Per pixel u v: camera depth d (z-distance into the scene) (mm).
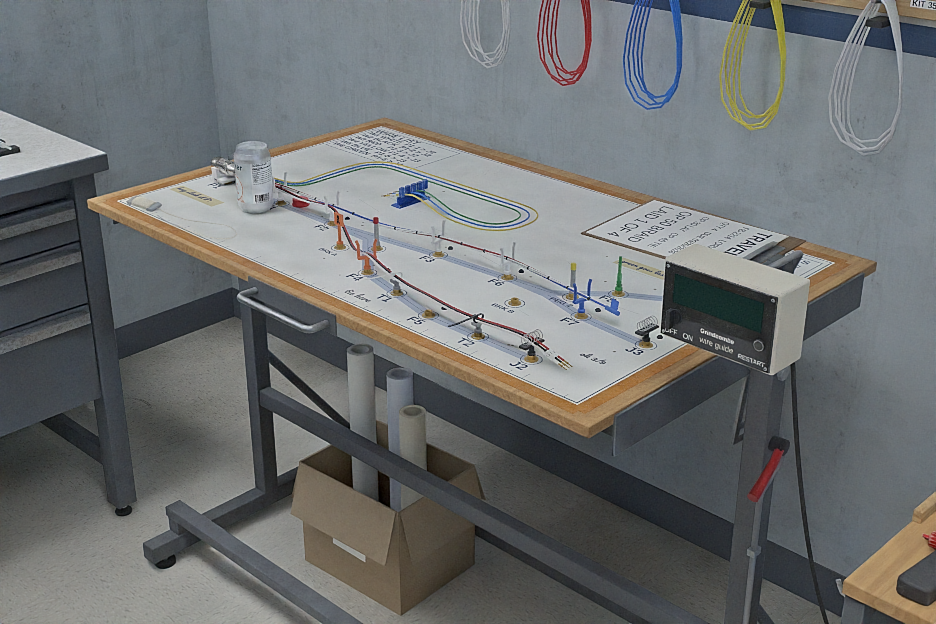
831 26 2301
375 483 2839
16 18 3232
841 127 2284
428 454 2837
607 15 2644
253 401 2912
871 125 2306
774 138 2454
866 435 2517
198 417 3457
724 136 2533
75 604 2735
